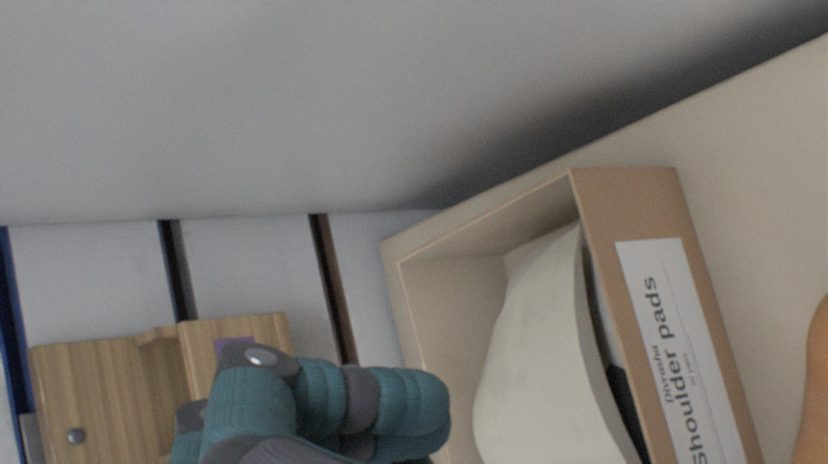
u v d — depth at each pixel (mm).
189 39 450
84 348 630
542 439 586
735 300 589
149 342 642
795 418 567
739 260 587
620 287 556
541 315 592
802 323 563
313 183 687
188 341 637
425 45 512
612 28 542
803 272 562
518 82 589
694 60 616
